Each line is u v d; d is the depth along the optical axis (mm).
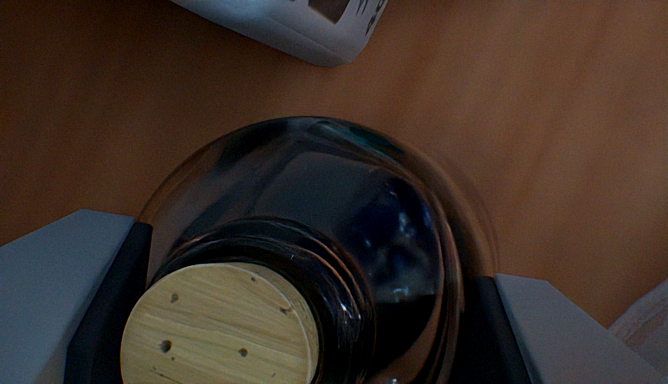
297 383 94
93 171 201
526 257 191
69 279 101
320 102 195
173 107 199
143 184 200
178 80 199
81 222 118
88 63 201
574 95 190
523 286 121
